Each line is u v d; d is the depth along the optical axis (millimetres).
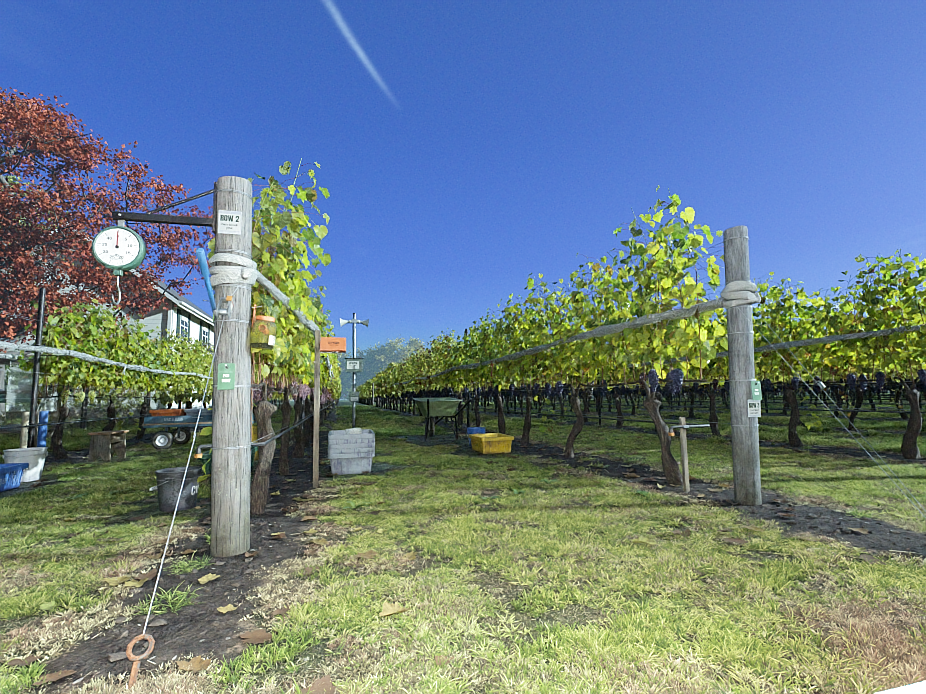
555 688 1062
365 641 1262
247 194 2096
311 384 6423
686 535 2135
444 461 4691
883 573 1670
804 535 2136
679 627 1337
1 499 3278
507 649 1209
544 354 5090
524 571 1750
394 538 2226
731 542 2086
